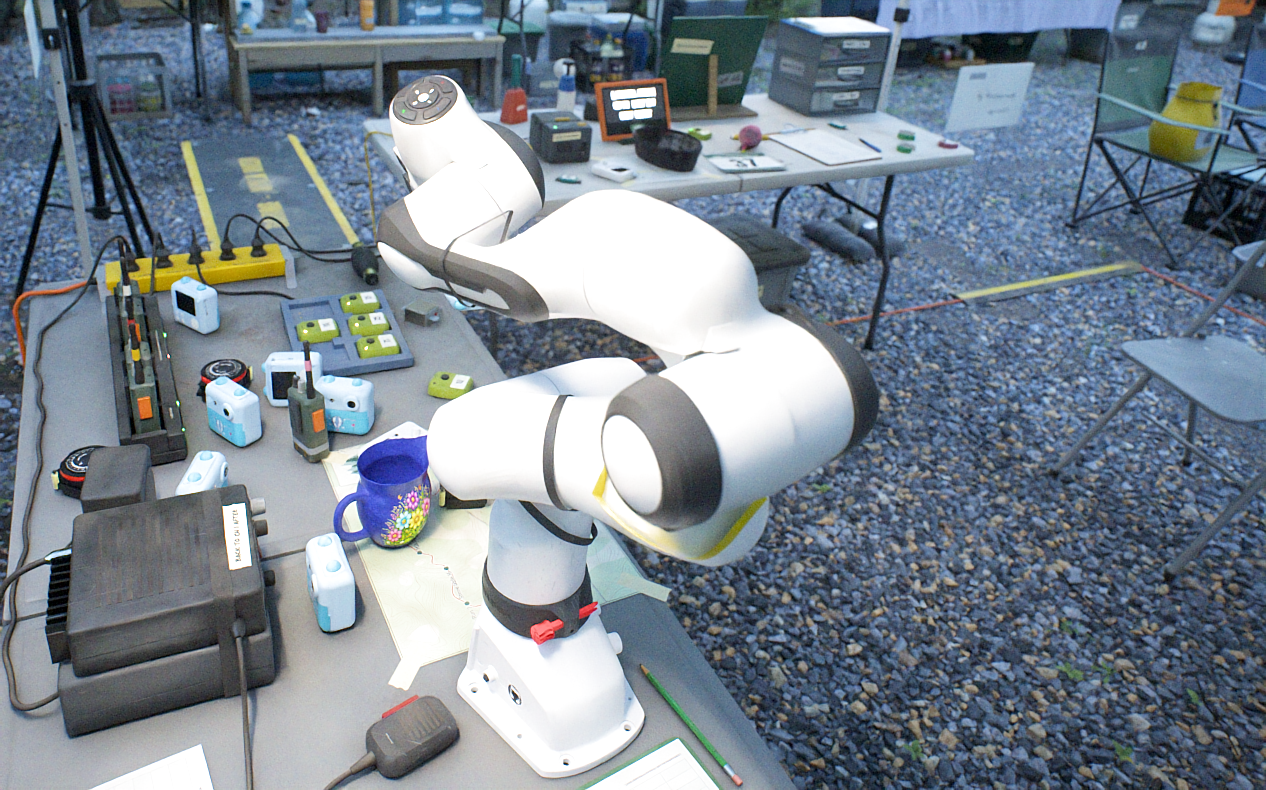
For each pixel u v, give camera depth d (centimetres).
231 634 99.8
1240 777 190.9
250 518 110.9
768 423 63.5
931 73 730.9
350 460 142.7
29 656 107.7
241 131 500.4
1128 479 275.4
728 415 62.8
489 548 102.9
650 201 74.6
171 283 186.4
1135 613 227.8
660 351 73.2
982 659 211.3
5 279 338.4
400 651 111.6
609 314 72.4
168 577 101.7
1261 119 489.0
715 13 614.5
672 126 310.3
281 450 144.1
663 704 107.6
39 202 308.4
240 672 98.3
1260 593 237.9
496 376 166.5
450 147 93.1
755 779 99.9
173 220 394.6
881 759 187.5
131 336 131.2
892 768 184.9
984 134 589.9
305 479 138.4
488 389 93.7
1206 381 239.0
